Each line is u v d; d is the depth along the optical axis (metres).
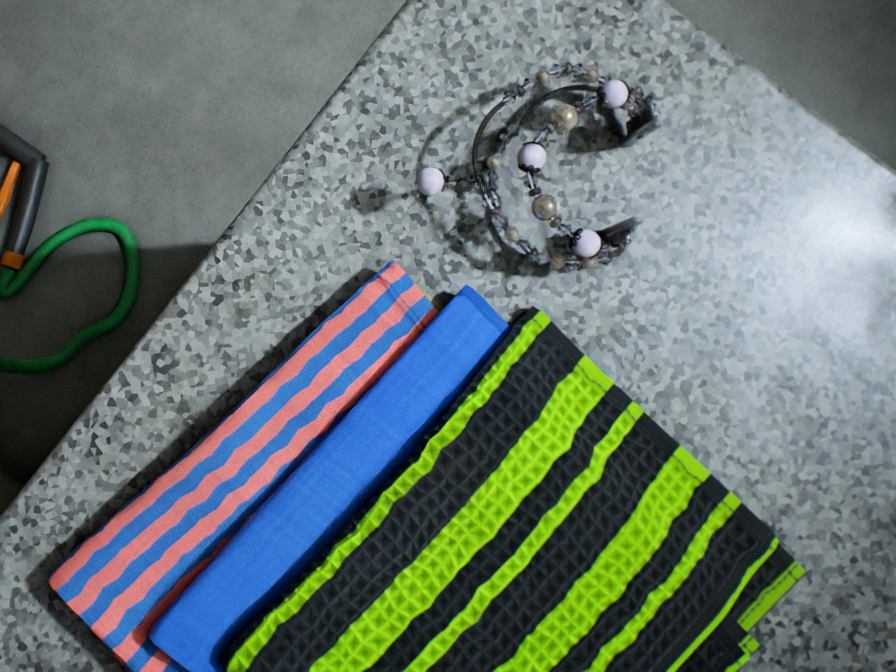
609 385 0.372
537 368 0.369
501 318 0.376
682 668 0.360
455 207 0.385
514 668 0.350
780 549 0.369
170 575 0.366
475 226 0.385
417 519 0.348
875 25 1.259
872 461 0.374
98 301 1.250
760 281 0.380
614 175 0.385
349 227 0.385
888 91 1.251
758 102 0.386
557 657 0.352
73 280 1.252
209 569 0.355
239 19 1.276
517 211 0.385
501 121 0.388
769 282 0.380
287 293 0.384
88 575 0.360
